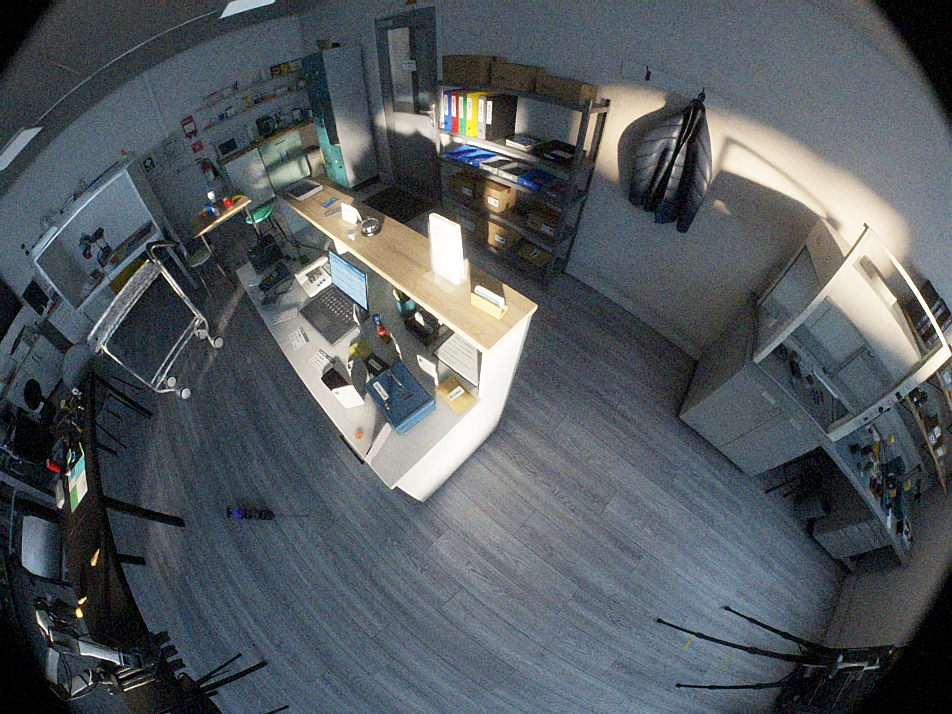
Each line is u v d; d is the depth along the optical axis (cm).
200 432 162.8
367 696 80.6
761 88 62.2
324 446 164.9
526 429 172.7
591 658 93.2
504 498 150.1
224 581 108.4
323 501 146.1
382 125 285.5
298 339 118.8
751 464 128.7
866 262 46.8
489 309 84.1
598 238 209.8
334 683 83.1
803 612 62.8
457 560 131.1
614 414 176.3
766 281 124.8
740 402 119.7
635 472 154.2
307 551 128.6
